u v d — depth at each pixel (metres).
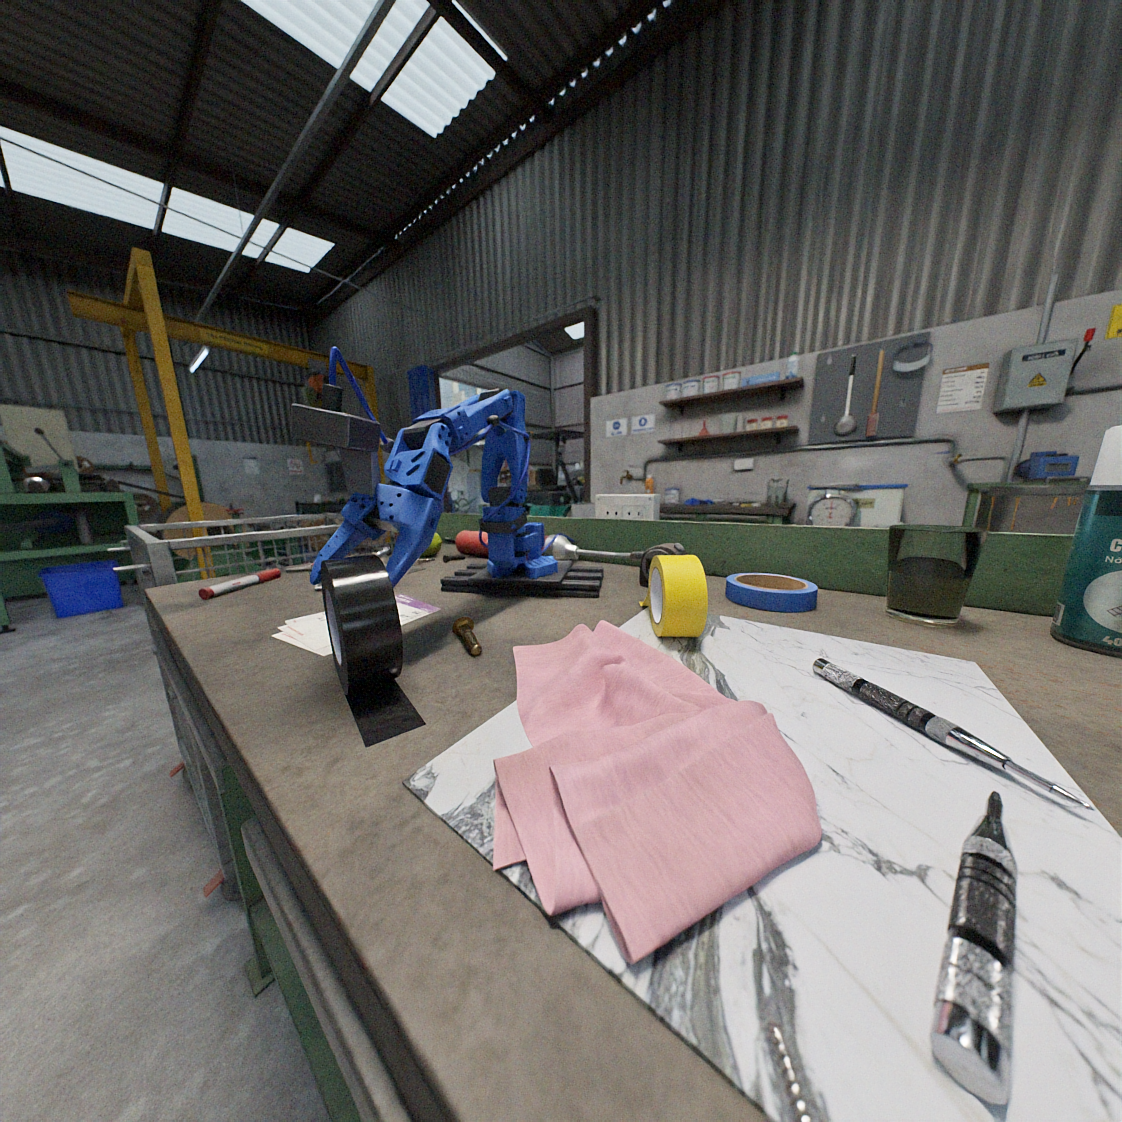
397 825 0.163
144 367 5.373
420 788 0.180
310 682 0.288
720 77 2.497
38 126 3.042
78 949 0.798
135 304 3.520
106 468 5.163
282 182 2.648
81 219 4.093
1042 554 0.379
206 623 0.430
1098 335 1.717
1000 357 1.906
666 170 2.793
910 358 2.093
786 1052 0.090
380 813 0.169
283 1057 0.637
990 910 0.113
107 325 5.058
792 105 2.307
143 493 5.328
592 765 0.162
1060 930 0.117
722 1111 0.086
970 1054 0.085
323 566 0.268
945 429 2.066
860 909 0.124
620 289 3.182
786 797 0.151
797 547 0.512
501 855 0.144
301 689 0.278
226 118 3.123
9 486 2.726
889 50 2.031
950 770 0.183
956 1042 0.087
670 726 0.179
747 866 0.130
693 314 2.836
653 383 3.134
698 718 0.179
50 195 3.726
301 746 0.215
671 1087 0.090
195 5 2.372
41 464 3.689
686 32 2.575
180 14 2.407
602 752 0.186
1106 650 0.298
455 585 0.536
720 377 2.728
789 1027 0.098
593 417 3.443
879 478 2.271
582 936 0.119
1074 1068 0.090
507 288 3.917
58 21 2.376
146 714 1.664
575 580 0.506
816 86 2.225
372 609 0.242
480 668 0.304
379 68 2.863
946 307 2.039
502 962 0.114
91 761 1.373
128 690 1.877
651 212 2.905
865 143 2.128
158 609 0.489
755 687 0.261
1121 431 0.287
